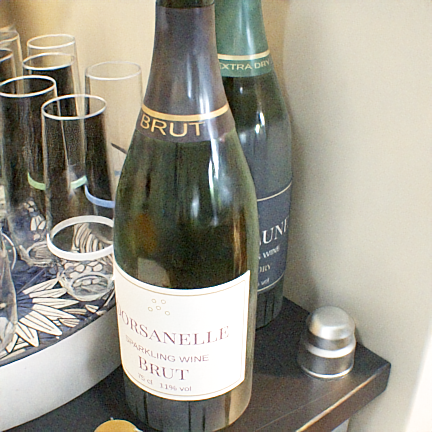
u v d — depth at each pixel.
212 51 0.347
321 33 0.461
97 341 0.470
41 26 0.768
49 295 0.565
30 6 0.774
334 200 0.505
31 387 0.439
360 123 0.462
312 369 0.493
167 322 0.391
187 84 0.345
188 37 0.336
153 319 0.393
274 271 0.518
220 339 0.402
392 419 0.531
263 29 0.449
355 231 0.499
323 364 0.487
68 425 0.451
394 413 0.527
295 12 0.472
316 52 0.470
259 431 0.450
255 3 0.436
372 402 0.543
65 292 0.569
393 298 0.490
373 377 0.497
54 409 0.463
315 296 0.557
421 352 0.485
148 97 0.358
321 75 0.474
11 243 0.633
